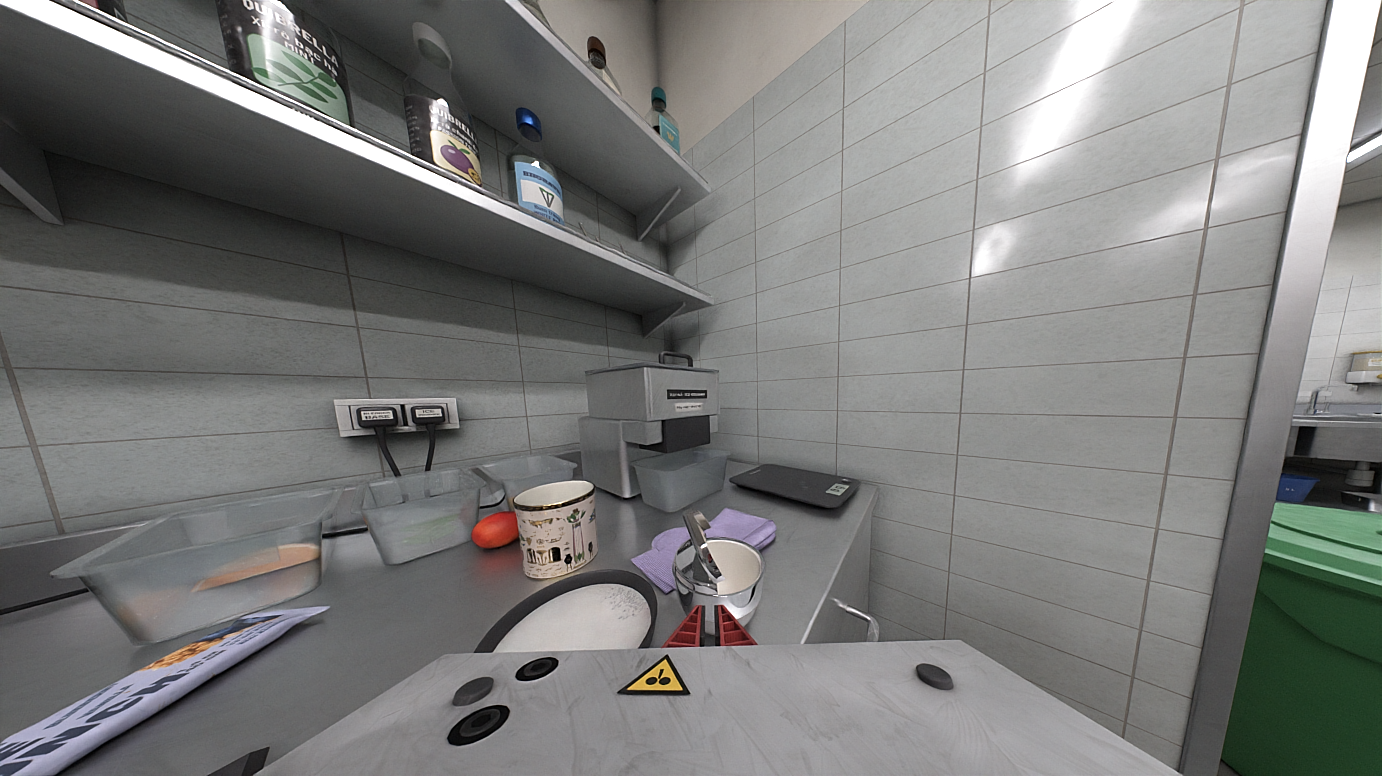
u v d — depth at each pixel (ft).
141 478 0.942
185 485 0.999
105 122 0.740
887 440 1.723
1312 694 1.614
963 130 1.369
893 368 1.662
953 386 1.497
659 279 1.825
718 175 2.296
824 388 1.934
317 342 1.203
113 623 0.735
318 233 1.193
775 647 0.220
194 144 0.807
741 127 2.119
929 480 1.609
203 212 1.003
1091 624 1.279
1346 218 5.512
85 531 0.870
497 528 1.051
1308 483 5.115
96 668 0.610
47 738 0.451
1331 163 0.861
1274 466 0.967
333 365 1.238
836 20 1.655
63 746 0.440
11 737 0.454
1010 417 1.373
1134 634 1.204
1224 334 1.005
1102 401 1.192
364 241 1.291
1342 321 5.634
